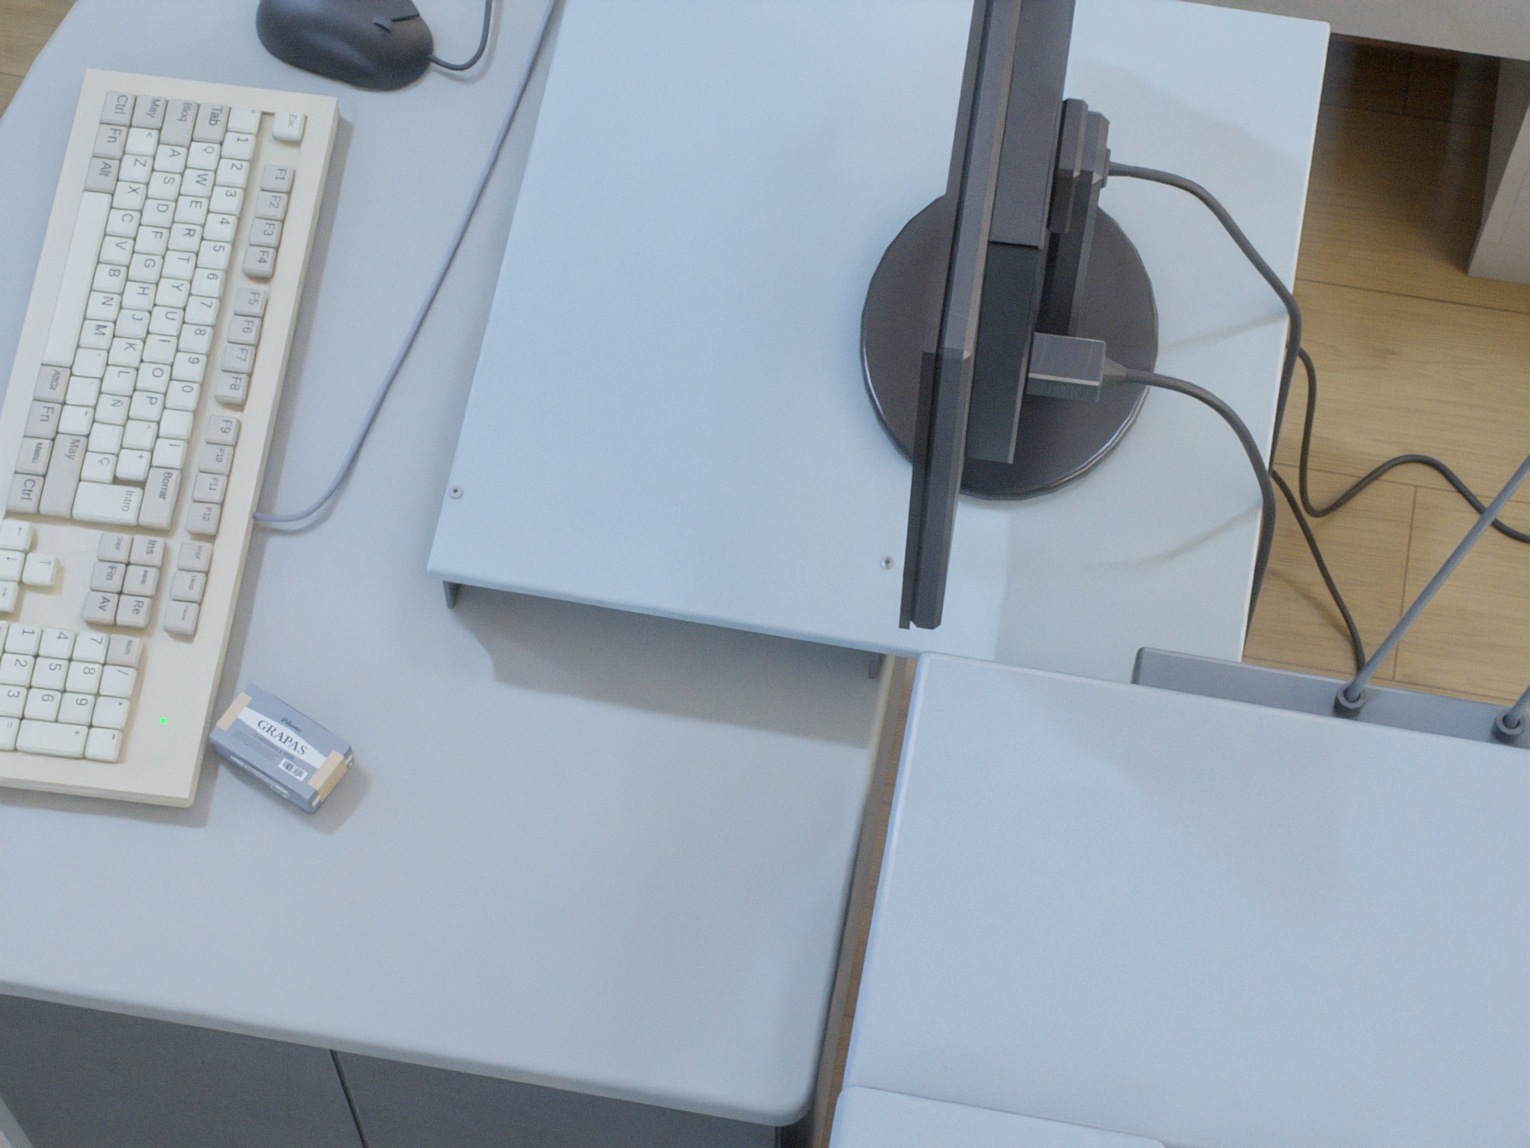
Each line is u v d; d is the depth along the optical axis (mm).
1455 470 3092
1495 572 3050
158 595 1990
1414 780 1757
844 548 1944
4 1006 2047
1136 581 1936
